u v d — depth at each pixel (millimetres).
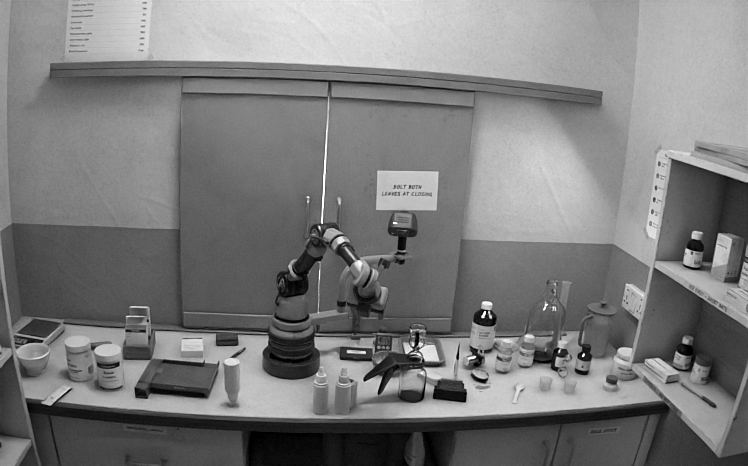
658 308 1567
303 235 1976
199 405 1570
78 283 1957
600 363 1976
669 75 1778
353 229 1992
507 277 2147
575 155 2056
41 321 1863
